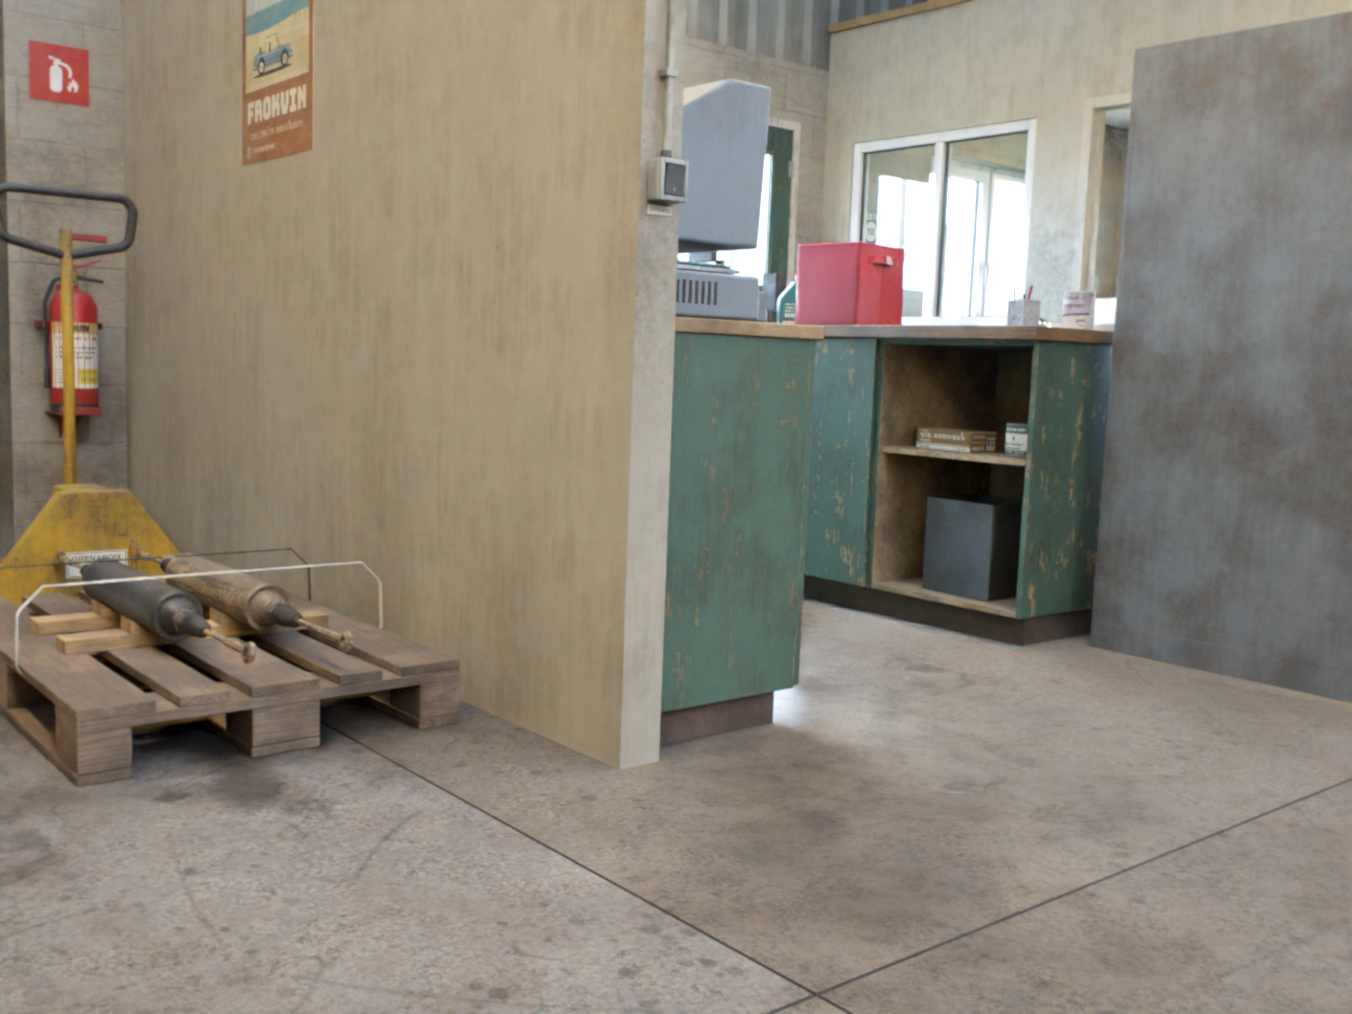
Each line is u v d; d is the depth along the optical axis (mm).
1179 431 3661
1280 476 3445
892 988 1705
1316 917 1981
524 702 2835
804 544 2926
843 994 1684
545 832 2220
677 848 2169
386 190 3217
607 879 2032
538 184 2701
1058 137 5934
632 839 2202
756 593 2844
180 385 4423
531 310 2743
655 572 2575
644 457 2524
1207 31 5367
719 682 2804
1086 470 3959
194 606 2792
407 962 1728
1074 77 5856
